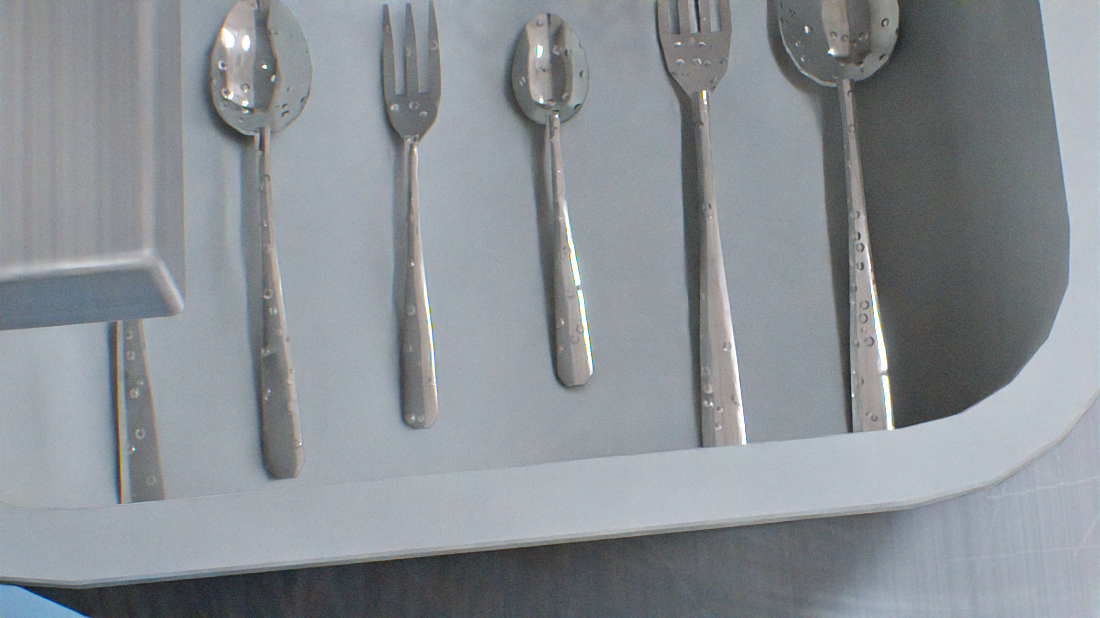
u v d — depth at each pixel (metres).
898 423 1.063
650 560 1.053
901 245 1.081
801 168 1.089
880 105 1.096
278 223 1.084
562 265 1.068
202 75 1.100
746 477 0.916
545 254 1.081
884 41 1.094
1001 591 1.049
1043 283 0.968
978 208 1.057
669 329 1.073
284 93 1.094
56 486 1.052
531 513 0.913
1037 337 0.954
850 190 1.069
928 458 0.917
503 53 1.102
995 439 0.919
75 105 0.542
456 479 0.916
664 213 1.085
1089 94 0.950
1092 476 1.060
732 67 1.100
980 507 1.058
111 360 1.070
